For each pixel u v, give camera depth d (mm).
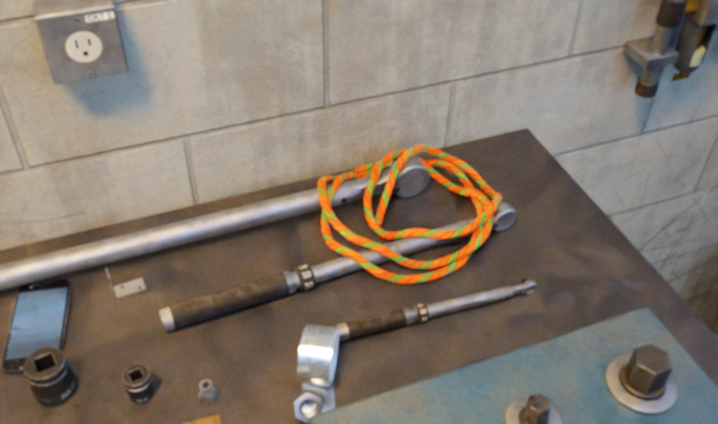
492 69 1150
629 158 1423
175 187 1073
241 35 956
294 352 907
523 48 1146
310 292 978
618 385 750
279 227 1065
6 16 834
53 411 841
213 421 832
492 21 1090
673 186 1539
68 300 951
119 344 911
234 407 850
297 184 1134
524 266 1020
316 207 1057
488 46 1118
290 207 1043
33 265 951
